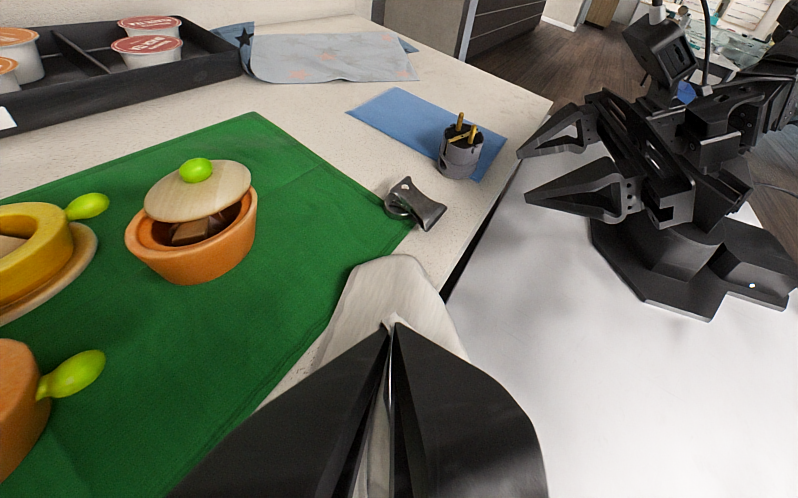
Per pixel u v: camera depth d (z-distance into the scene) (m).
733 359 0.304
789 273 0.366
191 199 0.166
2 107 0.208
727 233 0.403
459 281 0.302
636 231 0.378
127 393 0.131
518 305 0.297
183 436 0.126
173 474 0.117
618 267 0.360
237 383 0.144
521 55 3.438
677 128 0.244
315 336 0.169
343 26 0.591
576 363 0.265
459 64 0.581
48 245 0.144
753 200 2.030
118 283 0.163
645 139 0.233
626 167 0.208
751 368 0.300
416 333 0.091
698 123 0.229
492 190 0.313
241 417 0.135
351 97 0.388
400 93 0.426
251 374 0.148
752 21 7.140
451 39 2.157
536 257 0.351
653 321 0.318
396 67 0.496
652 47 0.193
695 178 0.357
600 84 3.301
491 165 0.347
